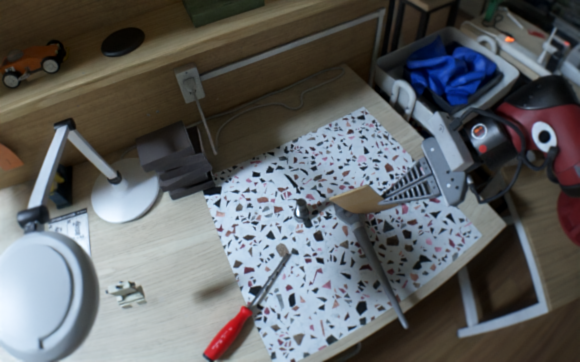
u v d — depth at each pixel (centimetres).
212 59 71.0
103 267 50.1
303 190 60.6
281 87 85.6
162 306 44.1
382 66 90.7
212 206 59.9
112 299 44.9
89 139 68.9
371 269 45.7
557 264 43.6
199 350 37.8
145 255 52.2
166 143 55.3
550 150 30.2
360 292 42.9
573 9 117.3
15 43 50.1
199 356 37.0
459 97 75.3
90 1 52.6
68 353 16.6
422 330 77.2
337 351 35.7
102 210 58.9
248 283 46.8
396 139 67.0
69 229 56.5
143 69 45.5
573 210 49.6
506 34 88.6
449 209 51.3
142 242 54.4
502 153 36.6
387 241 49.2
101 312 42.8
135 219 58.2
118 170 66.8
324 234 52.5
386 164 62.3
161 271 49.5
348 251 49.1
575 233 46.1
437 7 117.1
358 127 71.4
